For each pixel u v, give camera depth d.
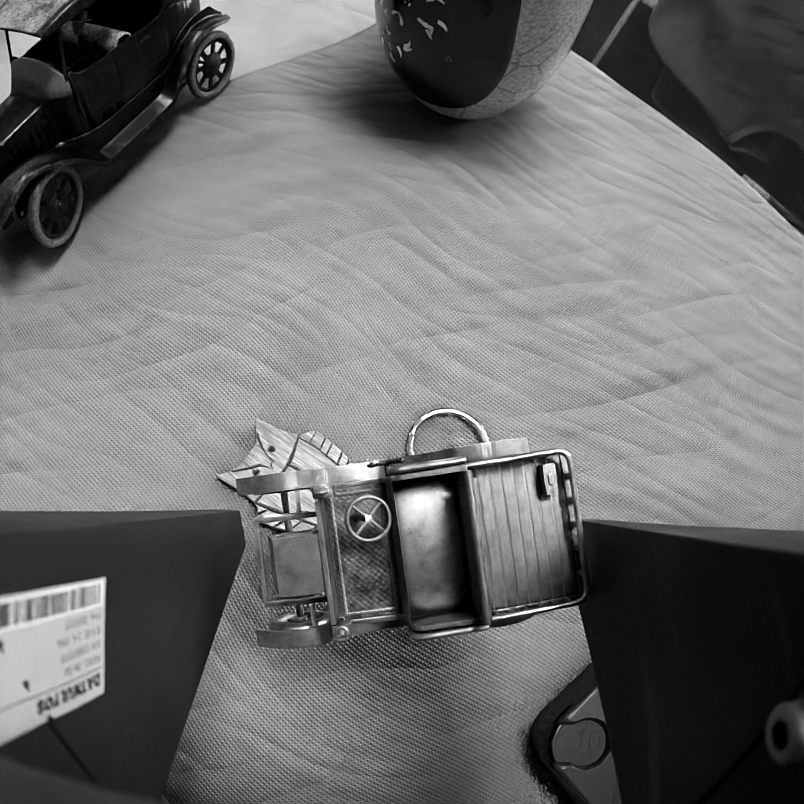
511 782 0.164
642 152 0.284
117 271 0.241
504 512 0.115
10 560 0.052
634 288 0.246
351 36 0.314
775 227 0.269
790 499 0.206
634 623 0.084
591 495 0.207
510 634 0.186
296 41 0.312
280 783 0.163
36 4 0.186
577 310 0.240
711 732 0.054
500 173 0.271
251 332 0.230
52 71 0.203
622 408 0.221
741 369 0.231
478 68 0.225
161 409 0.216
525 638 0.185
